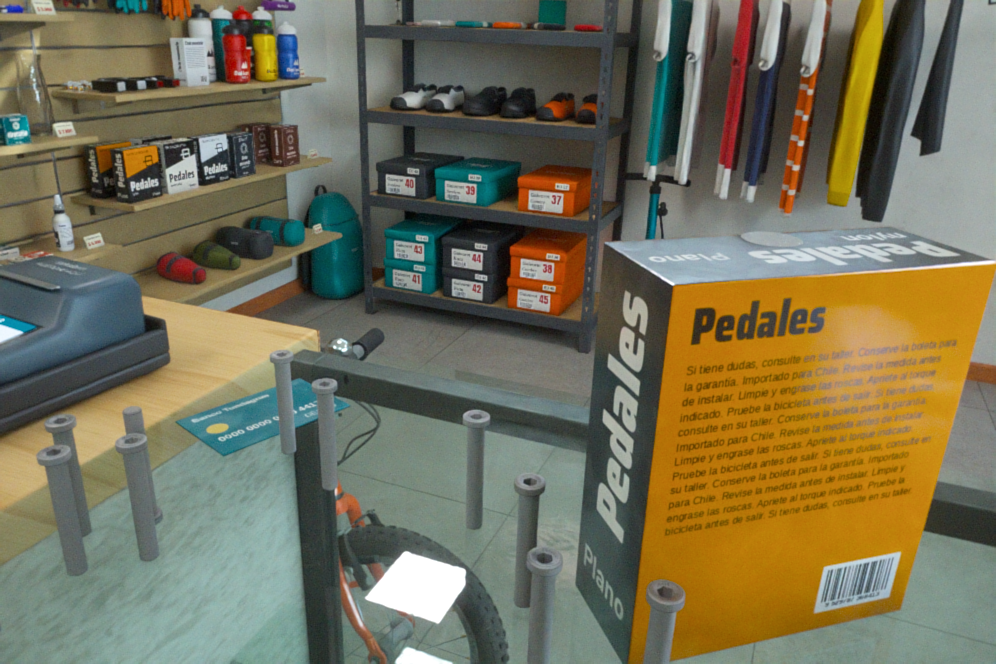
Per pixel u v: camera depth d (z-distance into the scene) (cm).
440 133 328.5
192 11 252.5
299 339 57.9
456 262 303.9
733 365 25.0
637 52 284.7
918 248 28.0
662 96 244.3
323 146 346.3
